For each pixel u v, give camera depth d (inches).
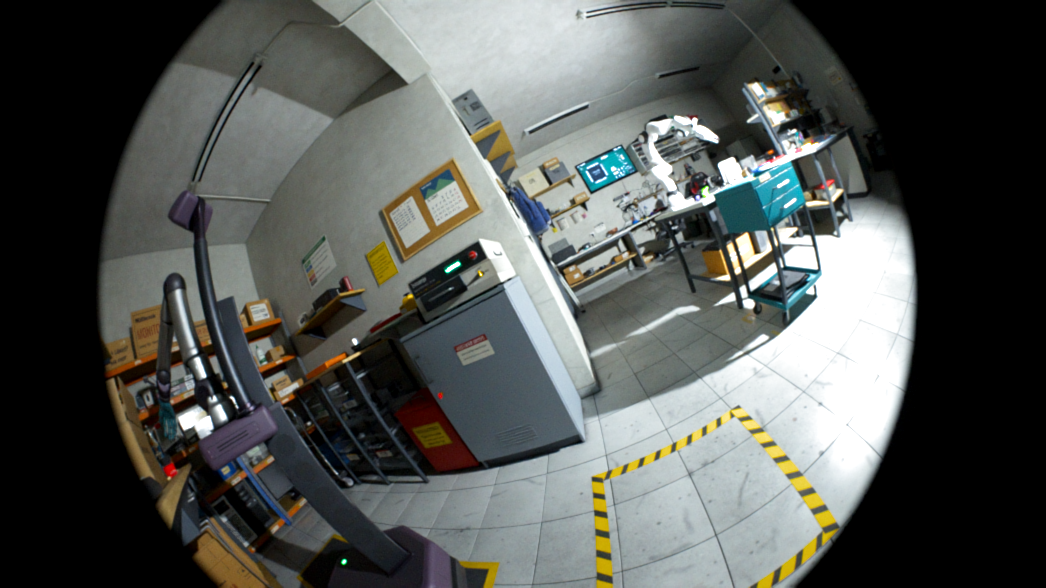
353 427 71.64
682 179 159.39
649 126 63.09
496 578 21.02
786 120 39.65
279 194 73.34
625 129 164.82
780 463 14.12
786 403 20.54
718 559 9.68
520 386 44.84
